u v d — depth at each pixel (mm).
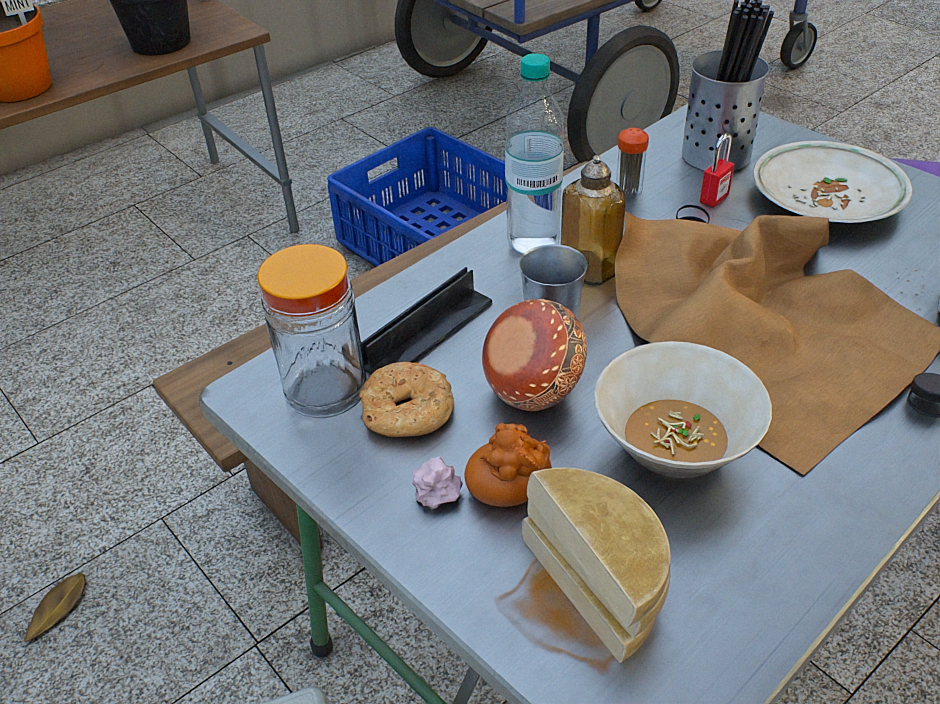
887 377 905
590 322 1003
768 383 919
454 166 2062
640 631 686
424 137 2059
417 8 2431
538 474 730
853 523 793
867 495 815
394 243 1859
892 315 974
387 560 783
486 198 2034
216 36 1761
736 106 1153
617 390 862
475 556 783
